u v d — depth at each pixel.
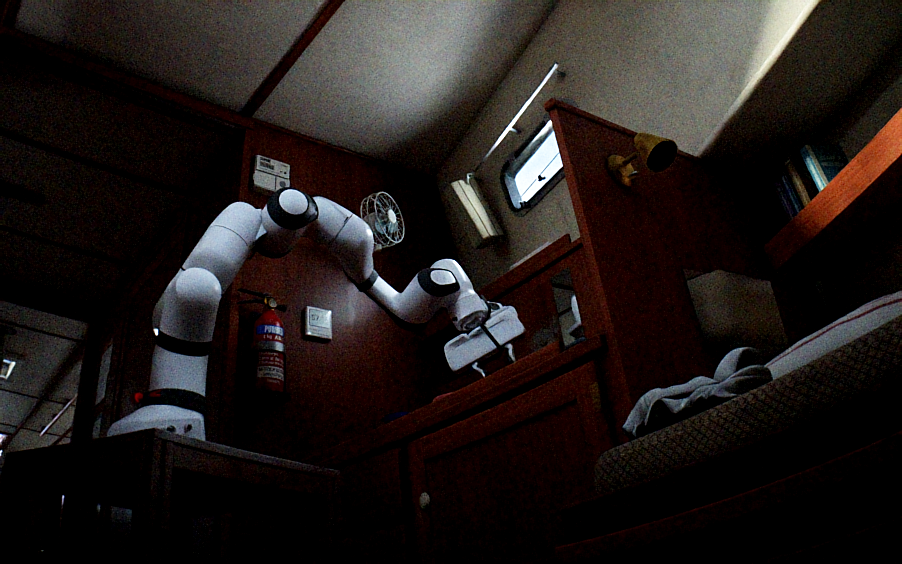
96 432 2.597
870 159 1.213
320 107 2.345
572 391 1.010
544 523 0.934
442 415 1.218
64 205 2.602
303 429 1.708
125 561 1.821
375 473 1.288
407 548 1.127
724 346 1.118
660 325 1.096
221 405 1.612
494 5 2.119
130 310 2.759
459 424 1.171
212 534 1.384
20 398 4.315
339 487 1.144
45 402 4.381
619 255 1.160
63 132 2.293
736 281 1.224
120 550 1.890
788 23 1.353
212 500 1.212
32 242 2.784
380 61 2.226
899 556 0.427
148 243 2.853
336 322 2.013
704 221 1.418
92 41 2.020
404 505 1.190
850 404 0.540
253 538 1.419
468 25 2.163
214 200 2.317
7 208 2.588
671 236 1.301
